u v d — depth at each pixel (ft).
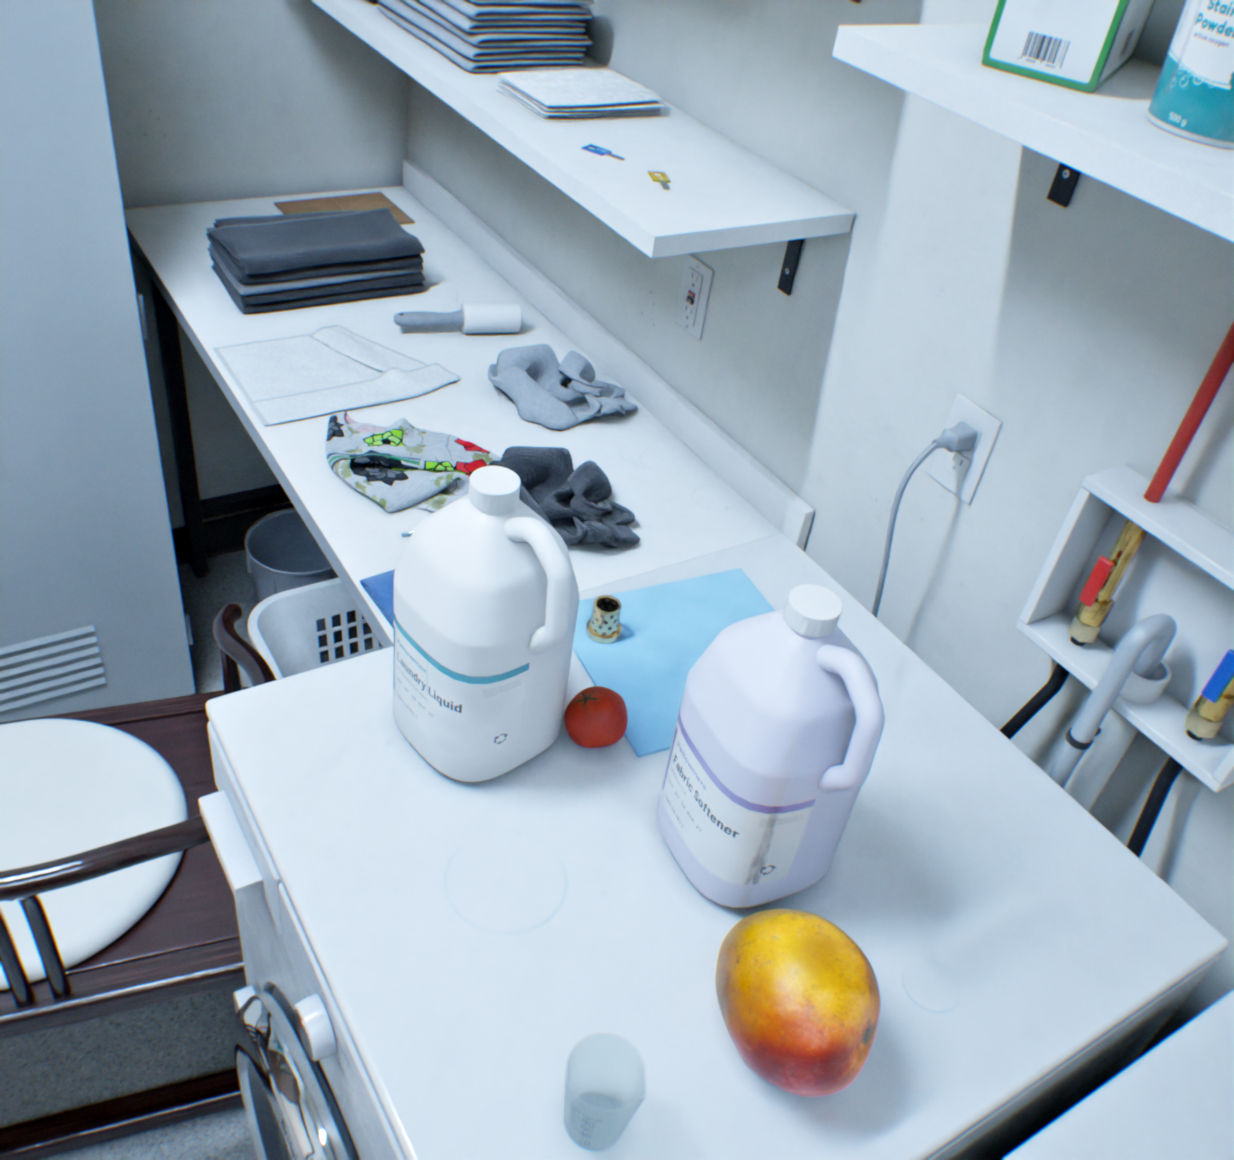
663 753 3.730
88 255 5.767
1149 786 3.986
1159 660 3.672
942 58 3.028
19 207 5.464
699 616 4.289
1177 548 3.405
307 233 6.537
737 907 3.260
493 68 5.324
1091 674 3.816
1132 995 3.236
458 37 5.315
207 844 5.551
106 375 6.193
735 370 5.426
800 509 5.163
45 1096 5.737
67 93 5.284
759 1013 2.717
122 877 5.213
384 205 7.752
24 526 6.465
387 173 8.061
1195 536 3.421
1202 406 3.327
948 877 3.482
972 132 3.941
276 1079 3.502
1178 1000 3.560
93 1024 6.058
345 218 6.761
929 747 3.917
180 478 8.360
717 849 3.132
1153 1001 3.287
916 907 3.377
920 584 4.713
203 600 8.762
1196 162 2.548
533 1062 2.847
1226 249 3.293
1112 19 2.819
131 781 5.639
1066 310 3.797
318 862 3.224
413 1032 2.867
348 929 3.070
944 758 3.884
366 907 3.131
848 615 4.433
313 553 8.622
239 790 3.491
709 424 5.646
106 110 5.414
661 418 5.965
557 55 5.452
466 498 3.160
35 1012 4.791
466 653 3.146
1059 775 3.890
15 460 6.205
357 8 5.943
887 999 3.121
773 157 4.832
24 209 5.481
